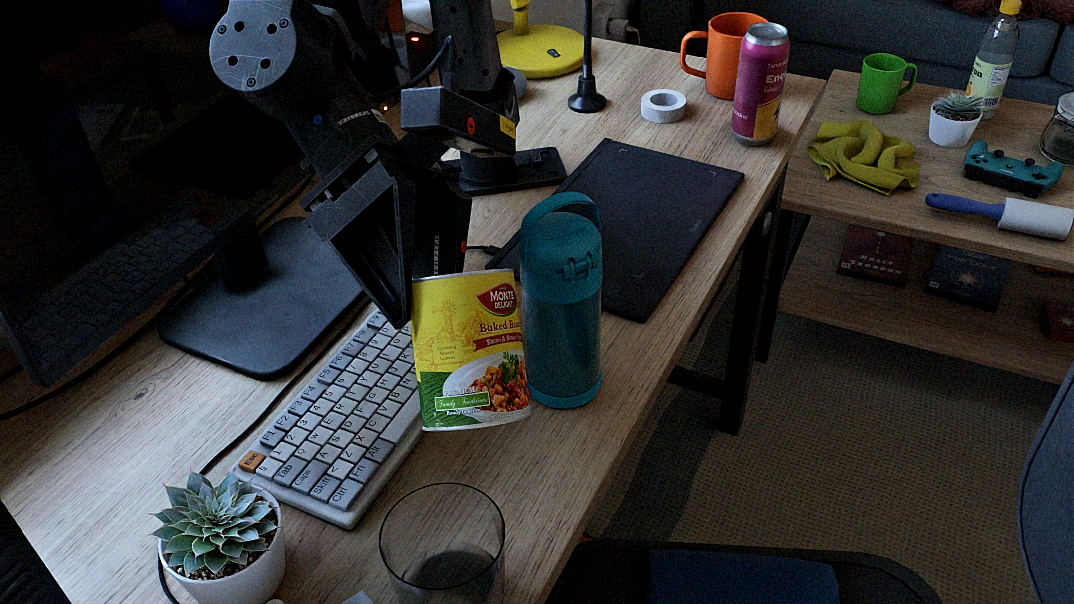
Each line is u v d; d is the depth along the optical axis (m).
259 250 0.981
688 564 0.980
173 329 0.922
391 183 0.581
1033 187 1.564
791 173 1.666
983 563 1.518
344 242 0.614
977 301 1.765
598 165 1.128
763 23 1.104
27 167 0.650
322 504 0.748
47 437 0.834
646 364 0.877
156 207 0.768
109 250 0.737
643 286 0.950
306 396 0.833
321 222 0.600
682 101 1.223
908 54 2.257
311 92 0.598
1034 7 2.088
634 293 0.942
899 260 1.868
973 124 1.674
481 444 0.808
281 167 0.898
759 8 2.358
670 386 1.845
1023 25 2.104
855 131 1.705
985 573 1.504
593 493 0.764
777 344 1.931
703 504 1.628
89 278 0.727
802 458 1.698
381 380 0.845
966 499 1.616
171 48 0.736
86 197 0.703
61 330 0.716
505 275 0.609
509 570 0.711
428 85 1.314
